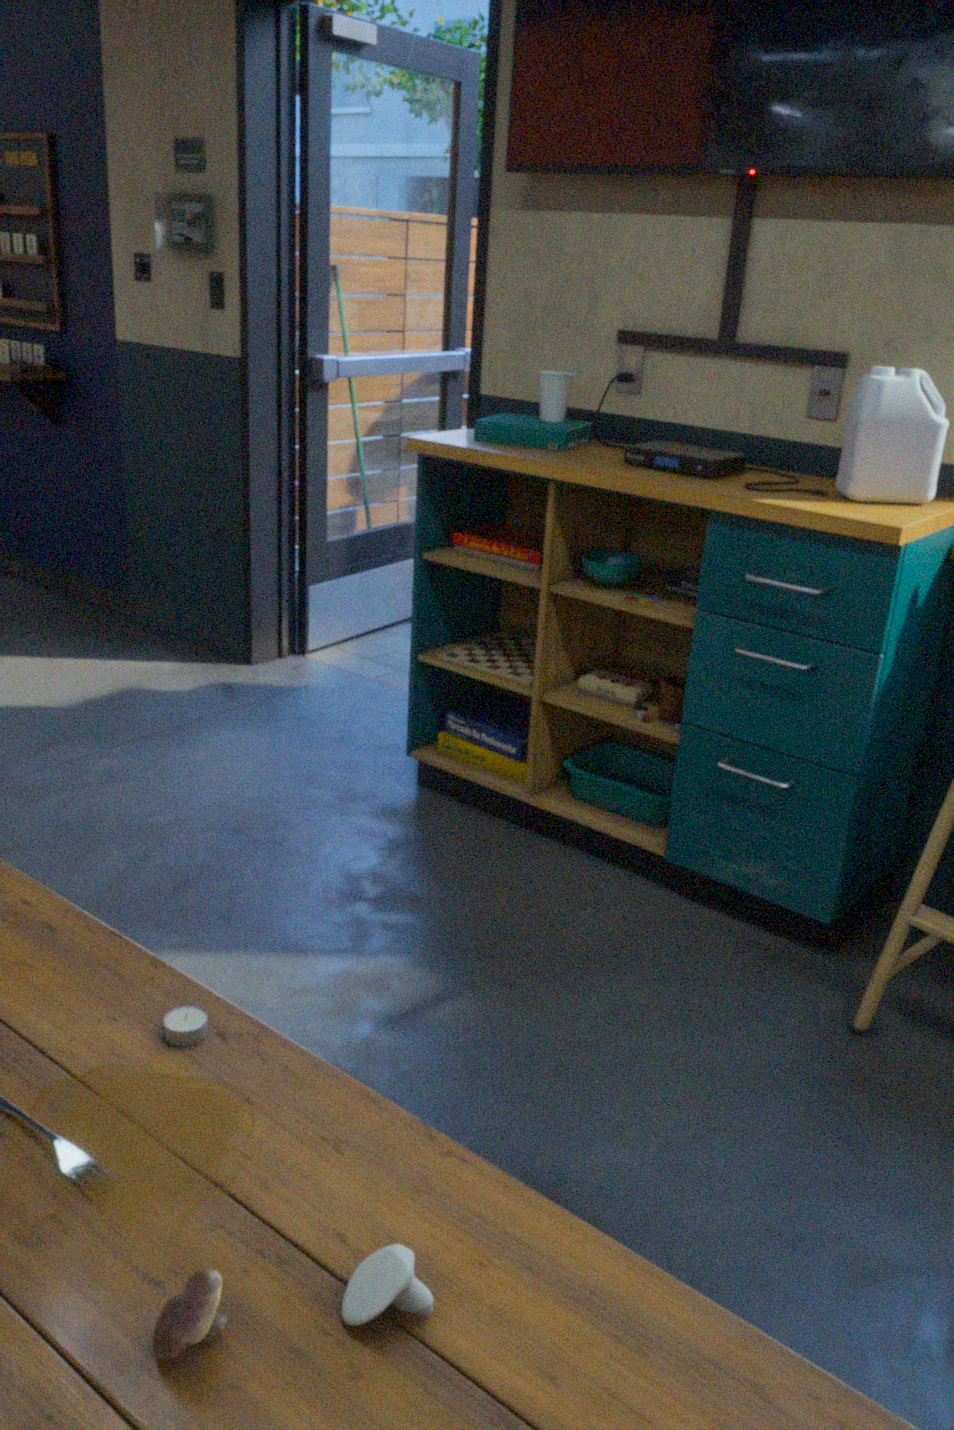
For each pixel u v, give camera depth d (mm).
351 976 2467
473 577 3293
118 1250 834
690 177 2760
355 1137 953
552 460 2727
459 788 3274
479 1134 2048
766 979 2546
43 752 3425
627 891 2866
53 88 4123
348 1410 730
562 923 2712
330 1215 875
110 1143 930
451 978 2482
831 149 2446
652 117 2671
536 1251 855
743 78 2522
